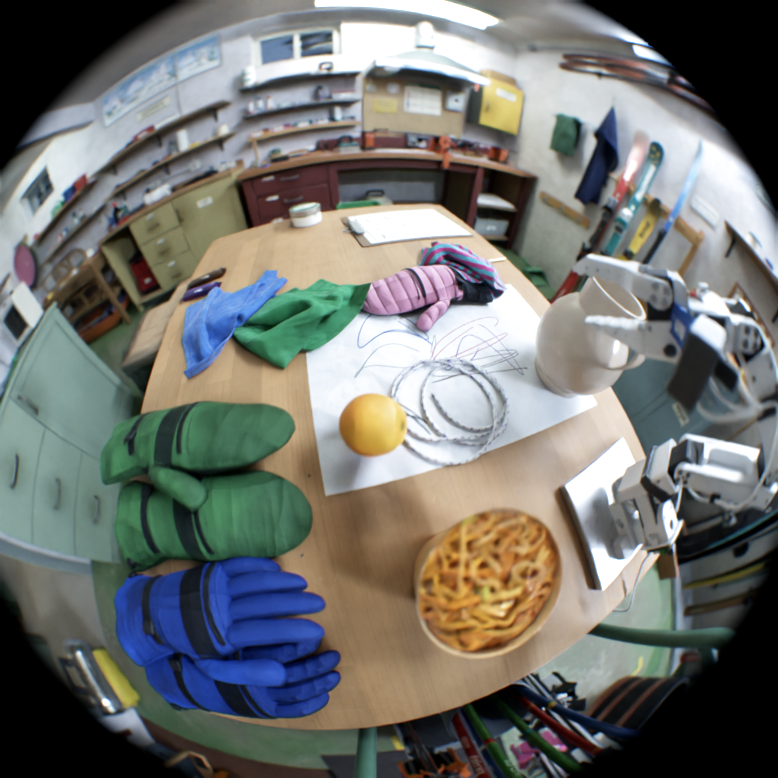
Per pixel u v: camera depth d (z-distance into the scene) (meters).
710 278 0.386
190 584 0.135
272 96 0.911
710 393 0.420
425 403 0.304
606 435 0.272
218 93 0.700
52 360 0.469
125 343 1.464
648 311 0.107
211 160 1.196
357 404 0.233
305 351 0.349
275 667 0.100
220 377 0.326
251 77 0.657
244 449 0.202
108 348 1.451
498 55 0.626
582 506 0.212
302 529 0.210
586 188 0.952
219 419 0.211
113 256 1.161
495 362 0.340
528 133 1.188
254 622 0.126
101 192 0.785
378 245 0.525
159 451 0.175
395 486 0.251
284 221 0.648
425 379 0.323
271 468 0.259
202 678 0.080
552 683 0.190
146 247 1.243
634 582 0.145
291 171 1.201
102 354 1.415
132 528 0.156
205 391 0.312
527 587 0.103
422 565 0.137
